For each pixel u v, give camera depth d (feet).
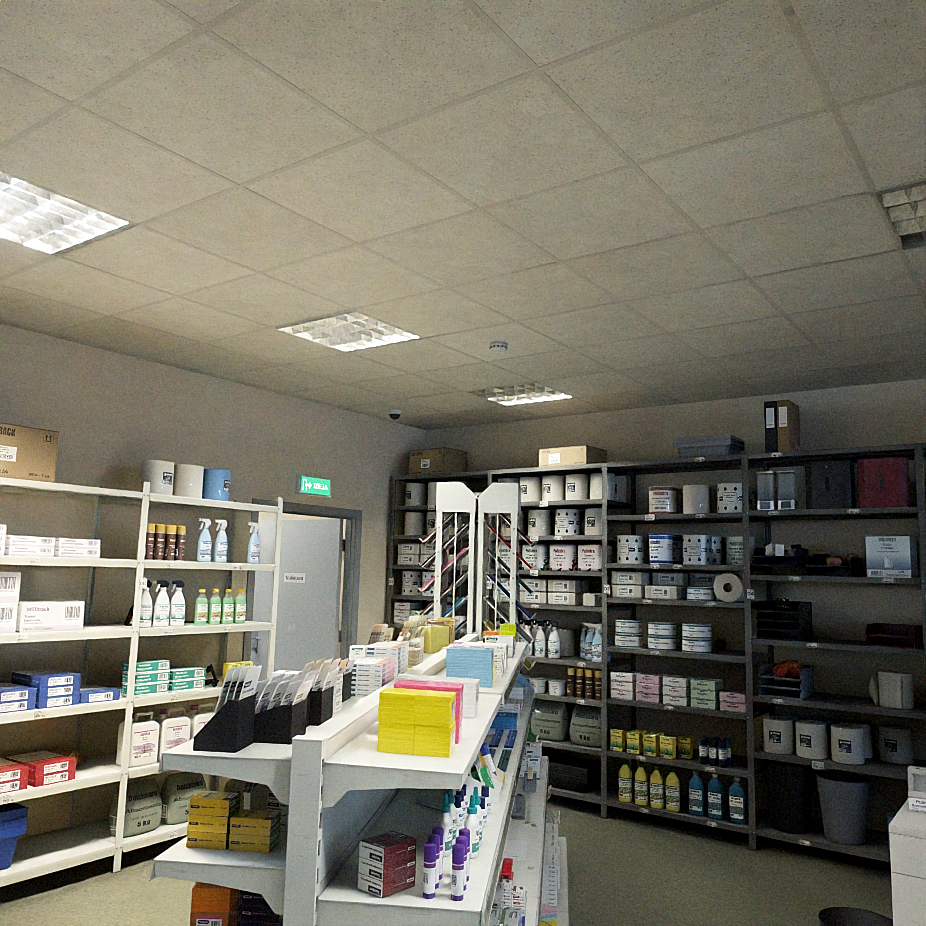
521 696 12.770
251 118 7.965
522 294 12.750
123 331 15.323
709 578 18.676
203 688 16.241
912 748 16.096
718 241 10.567
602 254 11.092
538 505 21.325
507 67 7.061
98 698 14.438
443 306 13.427
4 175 9.445
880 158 8.409
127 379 16.968
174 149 8.594
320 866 5.174
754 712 17.229
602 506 19.406
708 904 13.683
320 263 11.677
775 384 18.127
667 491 18.776
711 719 18.930
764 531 18.760
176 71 7.240
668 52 6.804
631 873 15.030
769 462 18.720
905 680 15.586
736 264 11.312
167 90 7.532
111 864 14.808
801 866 15.633
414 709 5.602
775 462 18.696
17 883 13.819
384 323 14.396
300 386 19.529
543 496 20.654
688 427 20.124
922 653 15.236
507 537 20.860
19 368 15.196
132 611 15.662
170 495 15.743
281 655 22.971
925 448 16.271
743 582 17.509
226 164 8.885
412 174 9.000
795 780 16.372
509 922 6.221
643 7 6.276
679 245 10.727
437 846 5.355
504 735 10.485
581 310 13.417
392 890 5.206
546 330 14.581
